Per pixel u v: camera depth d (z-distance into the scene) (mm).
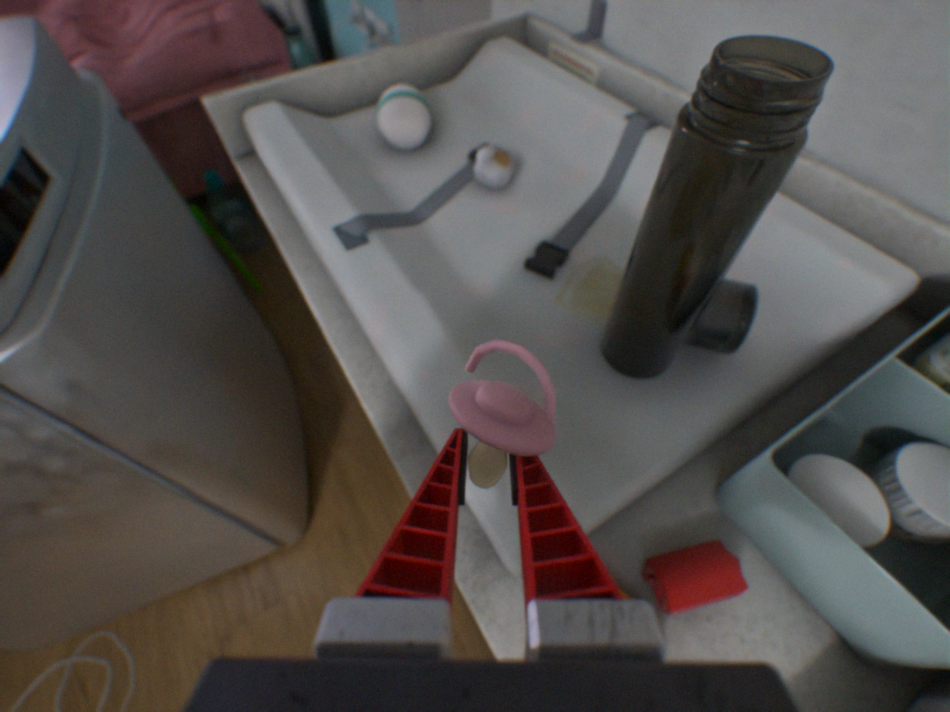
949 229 399
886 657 264
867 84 427
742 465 361
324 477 1264
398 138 566
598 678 77
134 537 800
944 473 304
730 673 78
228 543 975
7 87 594
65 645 1039
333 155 545
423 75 707
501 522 275
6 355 449
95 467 619
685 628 297
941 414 312
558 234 489
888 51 404
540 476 147
